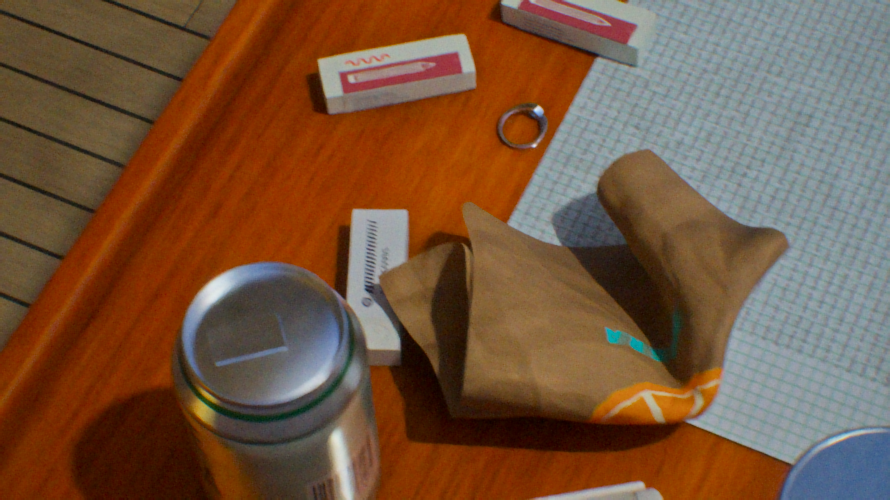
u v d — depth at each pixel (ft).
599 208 2.686
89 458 2.509
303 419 2.122
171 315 2.617
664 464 2.486
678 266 2.441
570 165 2.725
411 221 2.687
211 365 2.130
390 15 2.876
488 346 2.391
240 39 2.770
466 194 2.708
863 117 2.756
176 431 2.526
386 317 2.554
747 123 2.755
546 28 2.829
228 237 2.680
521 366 2.387
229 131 2.773
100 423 2.535
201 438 2.185
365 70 2.770
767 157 2.724
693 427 2.512
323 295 2.176
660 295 2.547
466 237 2.671
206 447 2.197
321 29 2.865
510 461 2.493
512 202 2.699
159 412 2.541
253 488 2.232
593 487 2.471
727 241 2.451
